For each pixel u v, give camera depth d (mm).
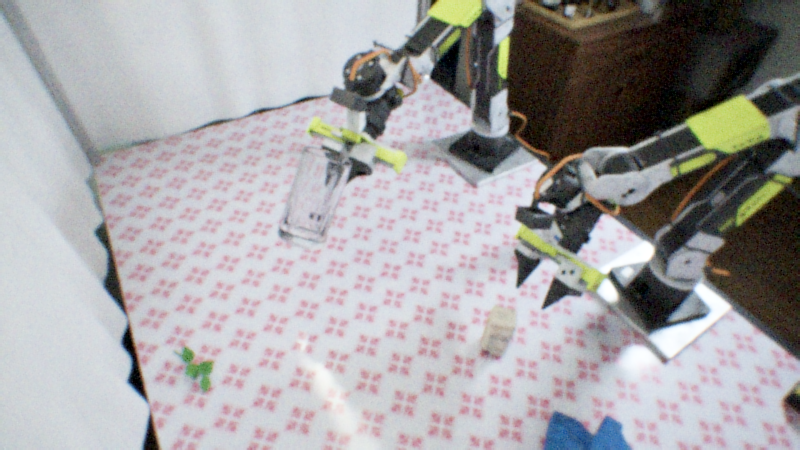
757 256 2071
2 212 468
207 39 1074
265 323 786
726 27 2076
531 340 792
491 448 659
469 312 827
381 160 732
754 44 2106
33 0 859
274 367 729
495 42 878
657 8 1770
